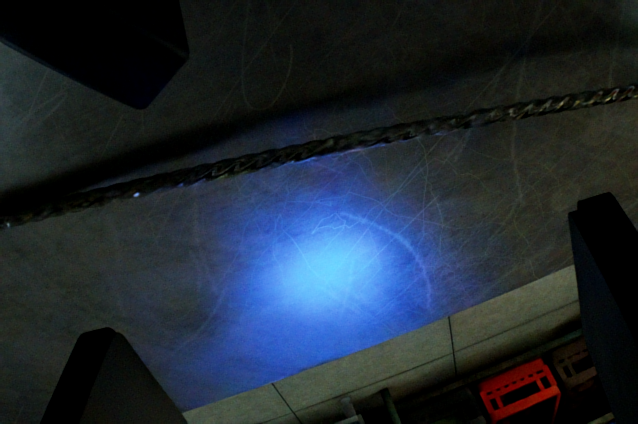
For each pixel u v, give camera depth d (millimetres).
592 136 203
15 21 72
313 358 257
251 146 169
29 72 134
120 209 172
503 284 255
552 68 176
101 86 83
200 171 162
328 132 172
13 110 140
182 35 87
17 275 179
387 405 2150
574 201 227
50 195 161
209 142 164
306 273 215
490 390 2119
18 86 135
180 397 253
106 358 102
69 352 212
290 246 202
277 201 186
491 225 223
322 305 231
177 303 208
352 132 175
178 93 150
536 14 160
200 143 163
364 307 239
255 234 194
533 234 235
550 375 2091
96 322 204
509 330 2143
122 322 208
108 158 158
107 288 194
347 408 2128
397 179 193
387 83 165
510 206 218
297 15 143
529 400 2052
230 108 158
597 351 93
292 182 182
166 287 201
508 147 196
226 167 162
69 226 171
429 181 198
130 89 85
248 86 155
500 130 189
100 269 187
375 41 154
